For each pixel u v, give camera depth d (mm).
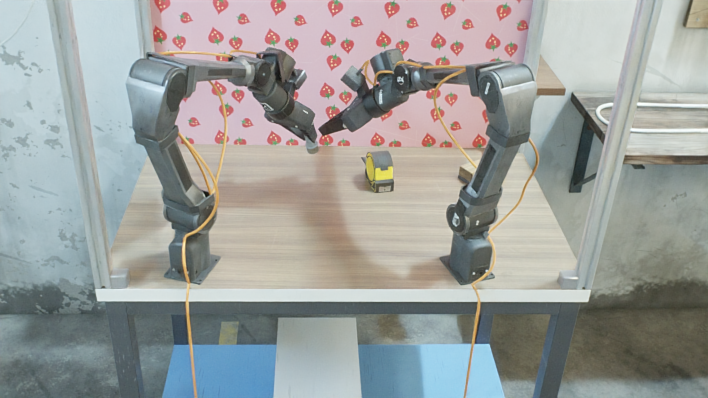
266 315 2721
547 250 1606
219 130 1938
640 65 1256
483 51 1862
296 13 1791
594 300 2803
